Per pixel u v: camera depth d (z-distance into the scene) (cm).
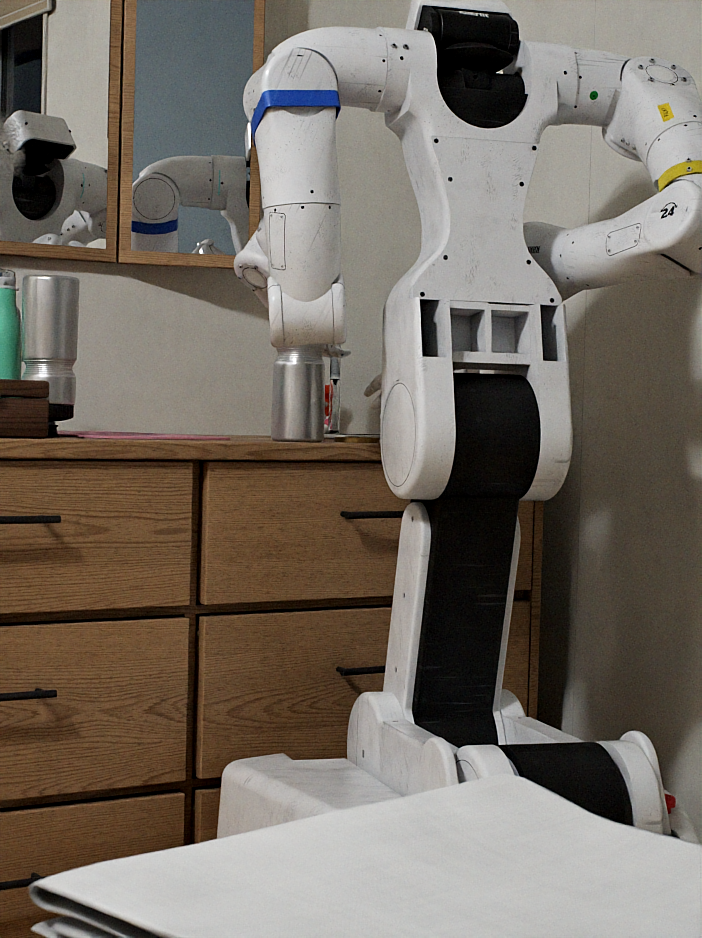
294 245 209.3
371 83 214.2
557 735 213.1
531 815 87.7
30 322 231.7
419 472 209.7
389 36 214.8
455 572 218.4
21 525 219.7
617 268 214.0
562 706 275.4
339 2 294.9
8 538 218.8
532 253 225.0
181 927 69.0
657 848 83.6
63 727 224.0
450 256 214.0
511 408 212.3
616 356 265.7
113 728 228.0
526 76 220.7
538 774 188.6
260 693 240.2
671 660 255.9
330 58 212.0
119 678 228.1
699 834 251.1
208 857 78.7
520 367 218.5
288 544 241.7
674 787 255.3
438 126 214.9
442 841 83.2
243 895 74.4
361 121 298.4
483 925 72.6
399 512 248.1
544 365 214.3
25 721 221.1
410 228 305.0
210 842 80.9
